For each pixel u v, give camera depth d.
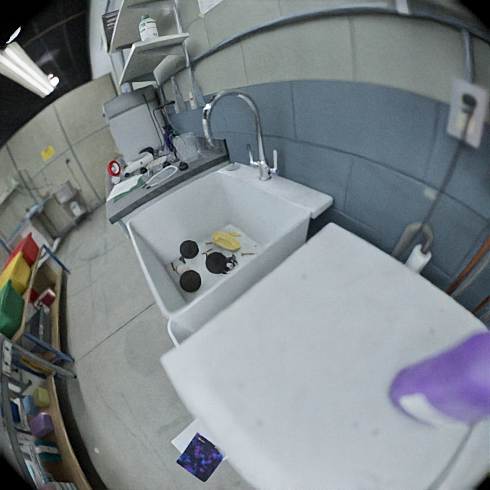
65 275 1.893
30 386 0.770
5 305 0.568
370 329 0.309
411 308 0.312
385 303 0.336
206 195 0.897
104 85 1.957
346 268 0.411
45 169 1.981
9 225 1.705
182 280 0.741
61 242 2.605
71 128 1.998
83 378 0.973
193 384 0.291
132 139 1.168
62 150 2.084
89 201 2.984
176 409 0.870
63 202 2.321
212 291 0.425
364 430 0.190
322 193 0.609
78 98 1.758
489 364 0.062
